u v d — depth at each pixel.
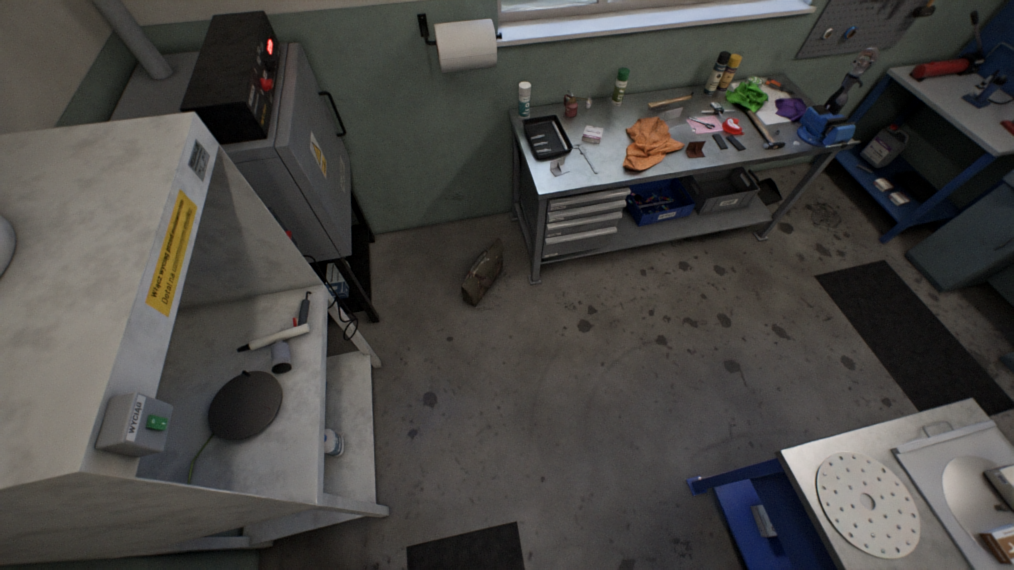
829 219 3.128
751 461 2.174
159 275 0.782
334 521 1.814
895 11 2.376
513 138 2.469
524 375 2.416
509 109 2.366
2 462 0.568
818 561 1.395
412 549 1.937
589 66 2.255
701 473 2.139
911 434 1.396
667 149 2.152
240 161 1.434
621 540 1.971
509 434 2.232
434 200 2.836
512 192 2.887
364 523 1.994
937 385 2.413
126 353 0.676
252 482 1.287
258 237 1.392
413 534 1.972
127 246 0.775
